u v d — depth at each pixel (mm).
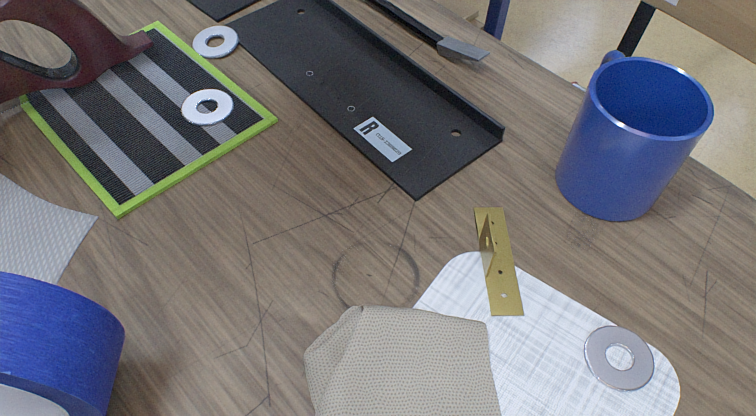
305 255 425
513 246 432
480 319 394
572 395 364
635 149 382
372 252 427
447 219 446
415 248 430
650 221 447
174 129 495
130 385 367
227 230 438
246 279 413
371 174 473
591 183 425
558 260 426
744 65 1906
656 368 375
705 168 480
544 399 363
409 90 528
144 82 529
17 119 505
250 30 576
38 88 499
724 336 391
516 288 406
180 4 607
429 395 354
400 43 574
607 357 379
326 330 384
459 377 364
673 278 418
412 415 347
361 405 346
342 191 462
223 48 558
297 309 399
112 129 494
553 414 357
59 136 488
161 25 579
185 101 511
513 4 2084
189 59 549
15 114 509
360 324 363
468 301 402
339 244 431
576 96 530
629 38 1433
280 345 384
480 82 541
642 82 430
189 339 386
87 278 413
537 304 401
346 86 530
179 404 360
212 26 577
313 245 431
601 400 362
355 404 345
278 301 403
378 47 559
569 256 428
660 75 420
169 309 399
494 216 443
